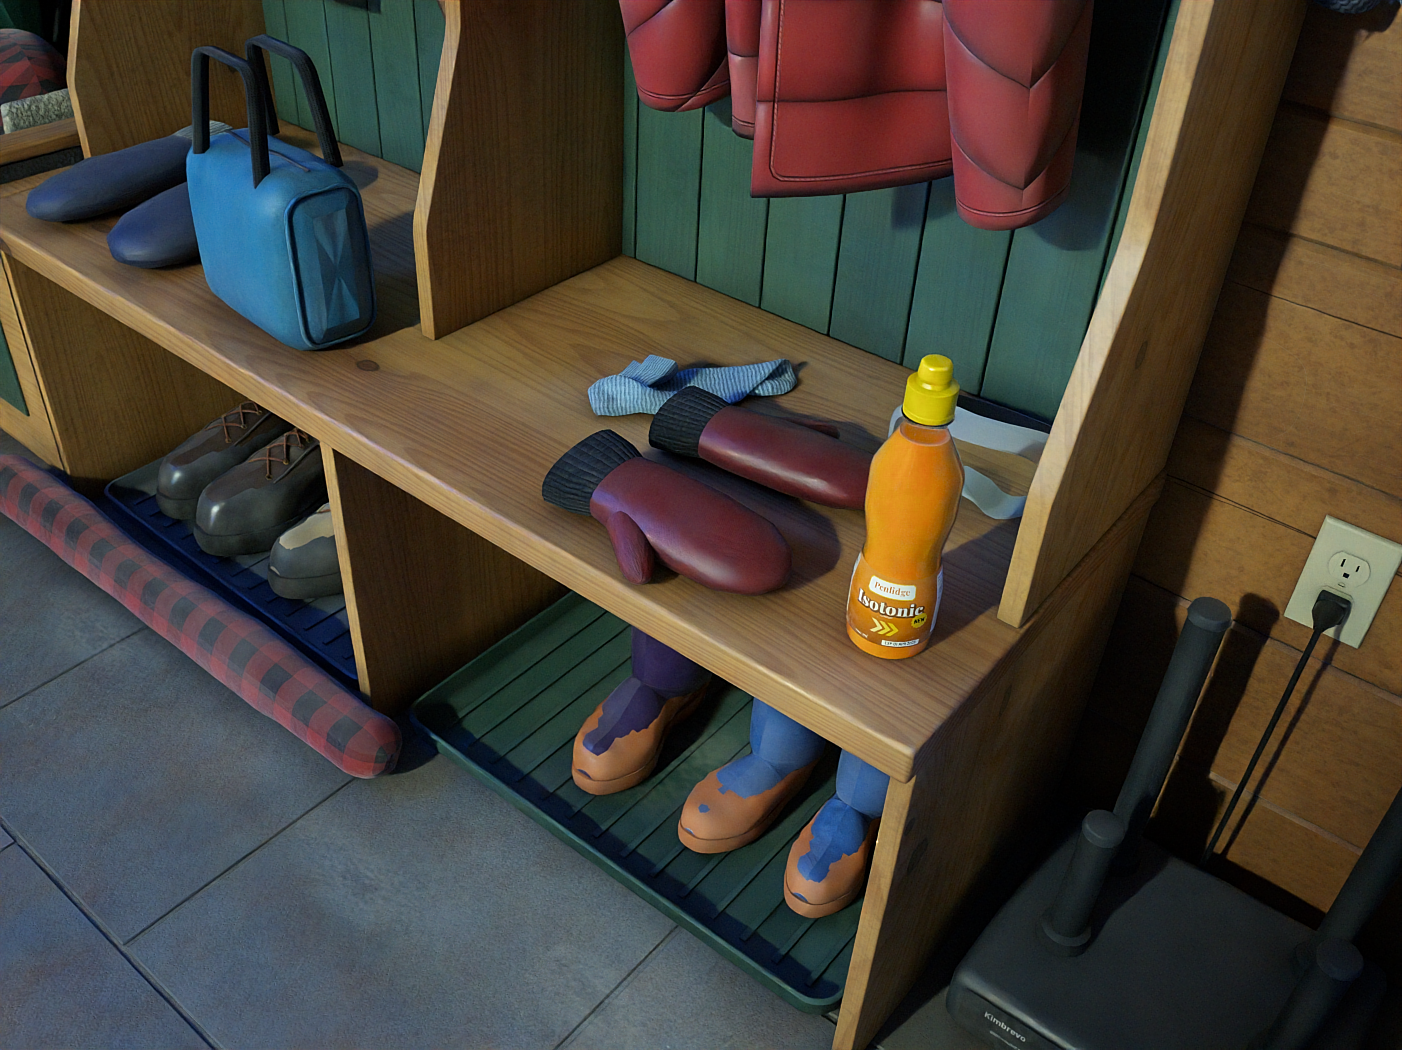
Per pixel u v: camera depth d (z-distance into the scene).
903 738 0.855
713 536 0.959
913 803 0.917
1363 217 0.939
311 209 1.134
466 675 1.504
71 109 1.651
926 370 0.797
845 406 1.202
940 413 0.806
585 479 1.014
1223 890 1.220
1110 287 0.829
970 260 1.162
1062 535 0.940
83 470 1.747
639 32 1.100
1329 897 1.243
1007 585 0.939
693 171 1.325
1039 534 0.899
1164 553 1.189
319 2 1.590
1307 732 1.174
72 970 1.180
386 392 1.183
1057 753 1.311
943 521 0.845
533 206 1.299
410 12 1.490
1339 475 1.048
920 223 1.179
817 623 0.947
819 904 1.241
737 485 1.087
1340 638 1.103
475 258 1.263
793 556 1.011
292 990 1.179
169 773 1.384
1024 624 0.957
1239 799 1.261
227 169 1.172
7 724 1.428
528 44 1.198
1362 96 0.901
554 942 1.238
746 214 1.307
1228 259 1.010
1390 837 1.018
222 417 1.777
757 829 1.328
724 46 1.115
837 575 0.994
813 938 1.250
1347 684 1.125
